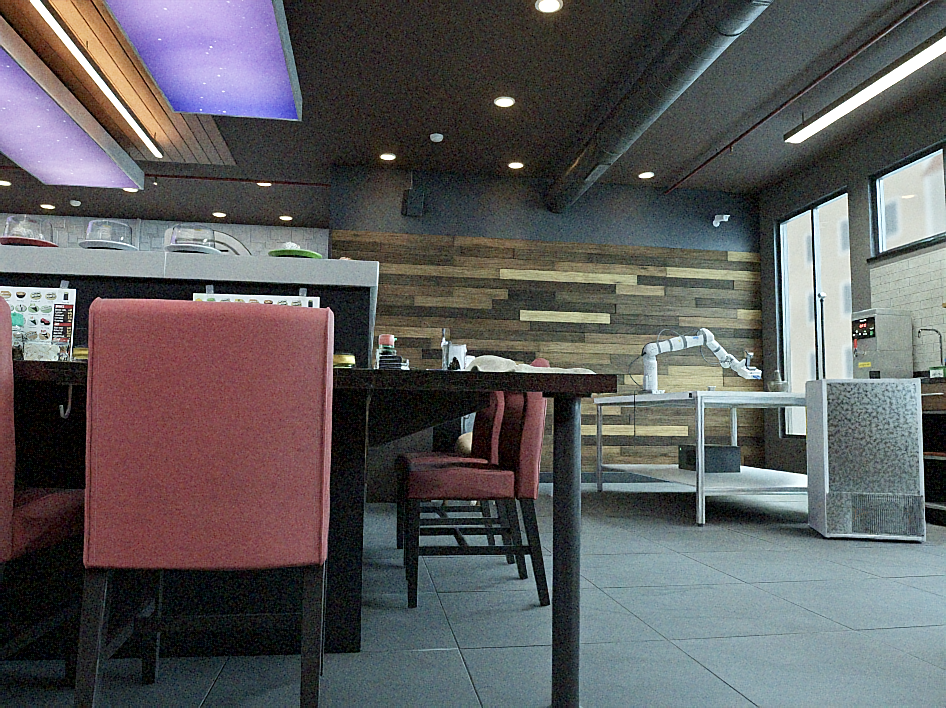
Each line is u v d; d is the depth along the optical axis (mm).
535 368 1587
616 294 6859
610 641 1934
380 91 5027
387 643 1893
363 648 1848
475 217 6698
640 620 2139
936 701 1513
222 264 1826
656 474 4916
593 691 1577
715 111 5262
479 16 4053
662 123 5501
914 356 5043
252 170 6706
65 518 1445
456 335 6578
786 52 4379
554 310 6749
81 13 4006
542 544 3412
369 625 2054
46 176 6046
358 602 1829
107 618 1218
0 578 1204
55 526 1402
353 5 3955
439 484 2274
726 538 3628
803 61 4485
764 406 5562
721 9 3432
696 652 1847
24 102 4572
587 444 6688
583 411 6710
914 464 3514
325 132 5778
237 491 1217
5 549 1211
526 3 3916
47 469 1737
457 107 5277
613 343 6809
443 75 4776
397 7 3972
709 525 4066
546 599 2291
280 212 8113
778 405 5368
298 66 4669
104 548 1195
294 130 5742
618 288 6867
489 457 2948
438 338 6546
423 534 2642
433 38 4302
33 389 1748
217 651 1764
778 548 3351
